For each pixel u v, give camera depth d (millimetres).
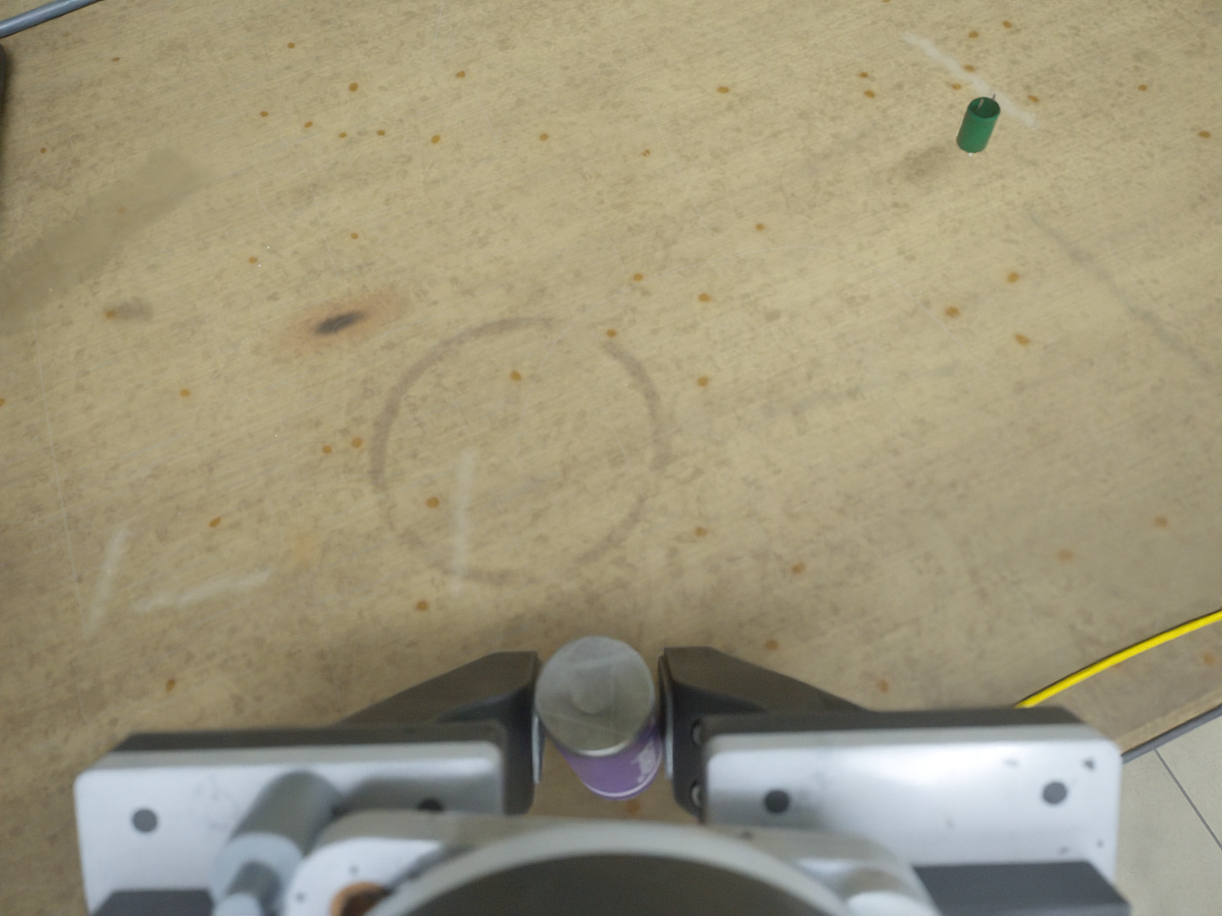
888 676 206
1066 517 219
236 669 216
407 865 78
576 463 234
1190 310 241
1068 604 210
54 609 226
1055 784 97
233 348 255
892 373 239
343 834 79
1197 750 896
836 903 73
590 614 217
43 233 277
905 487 225
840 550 219
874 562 218
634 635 214
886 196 263
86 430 247
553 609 218
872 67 285
